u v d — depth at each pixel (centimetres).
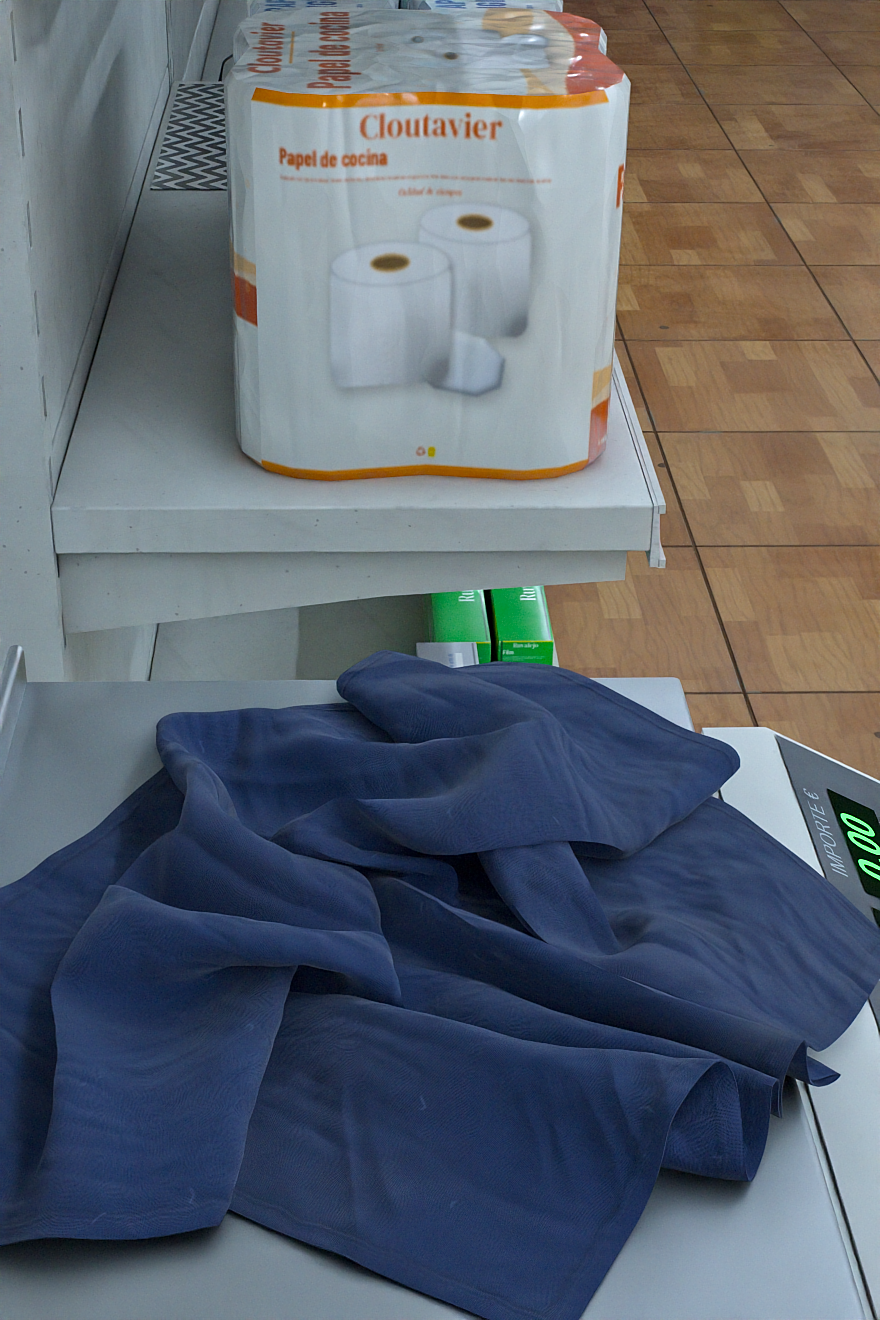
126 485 119.4
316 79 112.0
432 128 110.8
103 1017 58.0
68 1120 53.2
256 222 113.7
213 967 59.0
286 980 59.0
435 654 159.3
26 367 112.2
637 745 73.1
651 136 523.4
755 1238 52.6
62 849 66.6
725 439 353.1
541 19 126.1
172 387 132.7
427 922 62.0
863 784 79.0
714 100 556.5
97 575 120.5
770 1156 55.2
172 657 178.4
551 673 77.8
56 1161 52.3
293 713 72.1
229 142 114.0
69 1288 50.7
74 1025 56.6
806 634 292.1
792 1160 55.1
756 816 73.5
